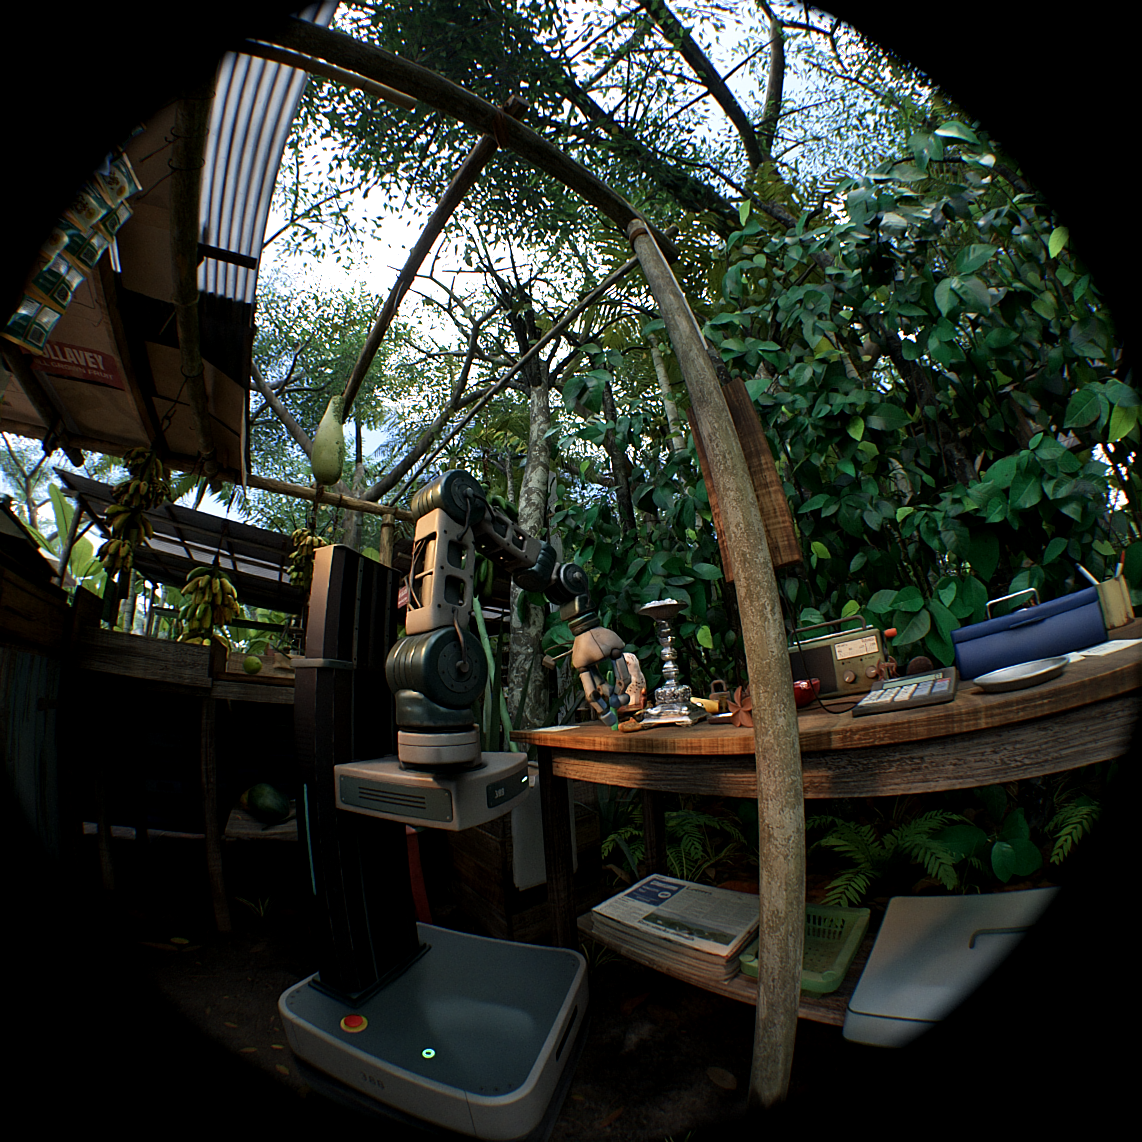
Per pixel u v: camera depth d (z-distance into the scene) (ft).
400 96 1.527
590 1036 1.662
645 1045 1.509
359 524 26.797
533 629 6.892
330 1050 0.911
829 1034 1.148
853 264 3.454
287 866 4.184
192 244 2.011
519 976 1.746
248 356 4.013
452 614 1.756
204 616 5.058
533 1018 1.341
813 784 1.417
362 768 1.846
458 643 1.667
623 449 7.138
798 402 4.348
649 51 7.257
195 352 3.176
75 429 4.206
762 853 1.139
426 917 2.903
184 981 1.321
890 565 4.224
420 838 4.826
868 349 19.340
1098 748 0.526
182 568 12.463
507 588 17.601
